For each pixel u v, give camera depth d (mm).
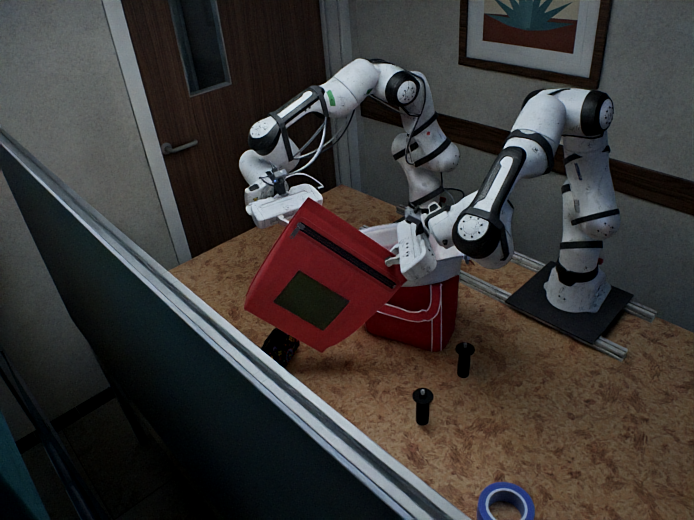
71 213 868
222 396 636
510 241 1121
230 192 2577
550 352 1481
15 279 1902
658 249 1938
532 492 1136
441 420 1322
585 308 1550
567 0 1768
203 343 590
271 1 2324
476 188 2486
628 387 1350
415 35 2345
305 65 2593
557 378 1400
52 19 1663
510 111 2161
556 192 2169
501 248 1081
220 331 599
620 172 1905
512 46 2007
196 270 1972
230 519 1082
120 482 2026
